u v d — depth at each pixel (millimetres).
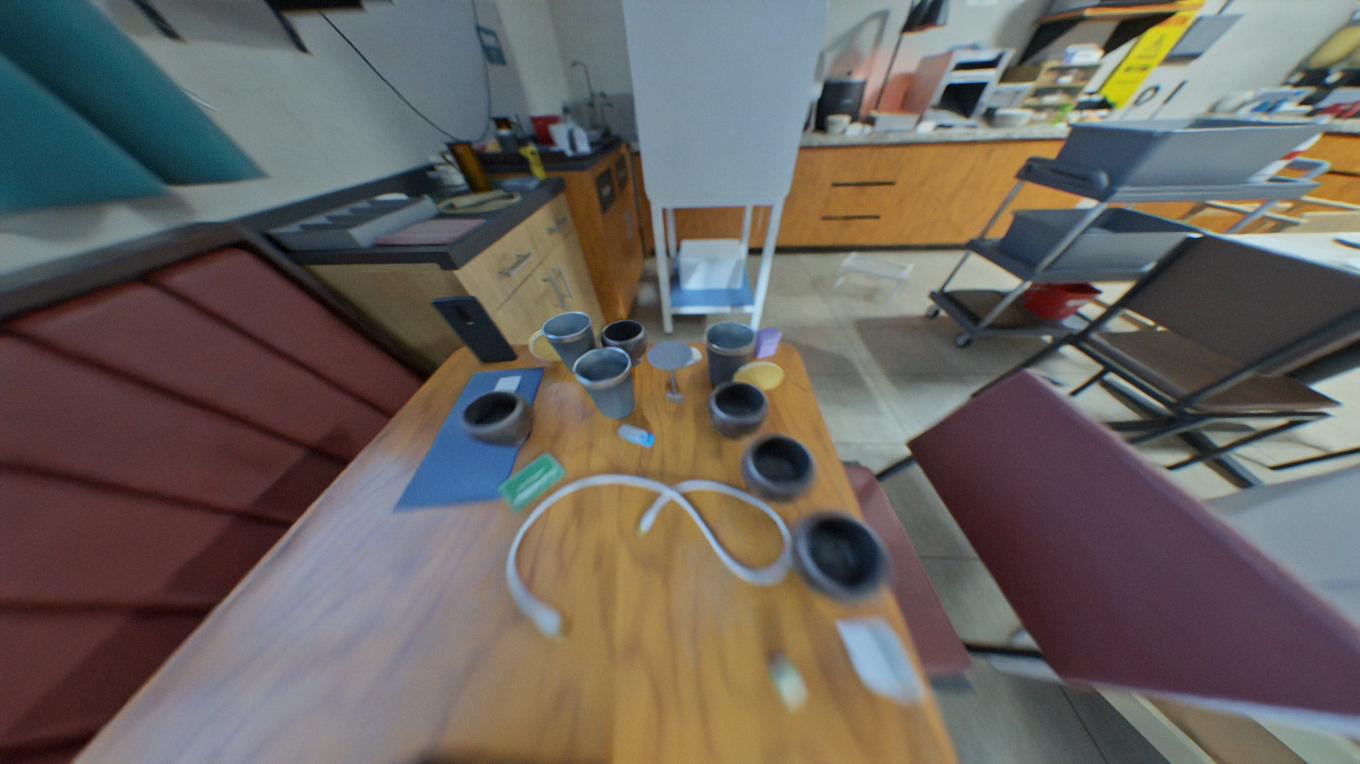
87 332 439
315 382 681
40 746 395
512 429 406
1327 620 229
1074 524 365
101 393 446
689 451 448
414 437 482
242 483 567
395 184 959
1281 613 245
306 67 757
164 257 498
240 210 647
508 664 285
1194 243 788
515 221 913
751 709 260
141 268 477
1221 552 273
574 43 2117
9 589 380
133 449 466
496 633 302
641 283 2361
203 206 599
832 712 257
